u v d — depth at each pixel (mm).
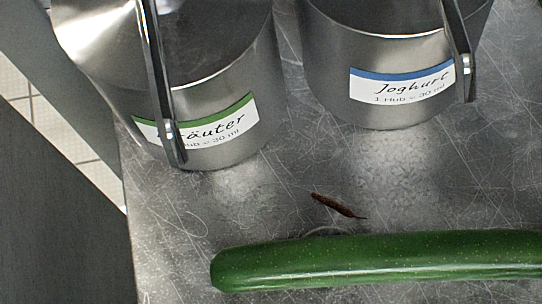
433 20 577
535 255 665
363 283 683
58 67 936
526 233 677
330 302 707
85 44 591
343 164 757
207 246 736
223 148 713
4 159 824
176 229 744
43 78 955
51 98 1007
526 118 761
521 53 788
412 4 582
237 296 715
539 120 759
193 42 583
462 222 726
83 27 596
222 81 596
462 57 474
